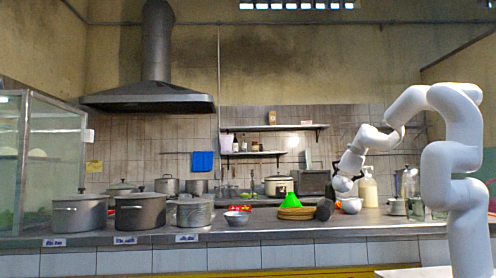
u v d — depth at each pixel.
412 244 1.001
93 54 3.303
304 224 1.056
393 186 3.231
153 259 0.961
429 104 0.833
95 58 3.298
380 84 3.392
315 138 3.267
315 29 3.450
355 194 3.203
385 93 3.380
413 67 3.436
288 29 3.437
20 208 0.988
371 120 3.321
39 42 2.520
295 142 3.252
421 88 0.911
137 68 3.302
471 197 0.737
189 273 0.952
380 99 3.368
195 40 3.371
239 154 3.021
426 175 0.774
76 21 3.120
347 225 1.015
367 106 3.341
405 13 3.523
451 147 0.736
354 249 0.991
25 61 2.346
